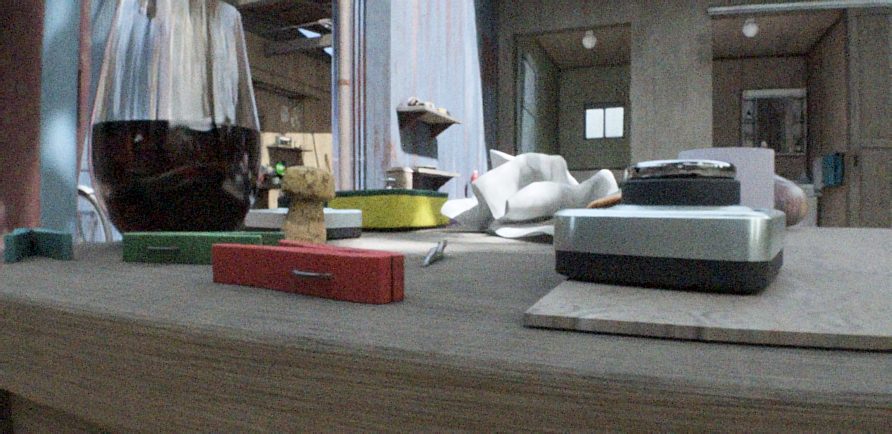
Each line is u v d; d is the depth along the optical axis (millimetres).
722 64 5870
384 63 2540
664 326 87
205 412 98
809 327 82
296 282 131
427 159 2963
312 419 89
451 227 488
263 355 92
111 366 108
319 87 7489
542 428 74
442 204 471
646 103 3767
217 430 97
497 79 4165
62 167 483
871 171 3217
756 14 3515
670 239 118
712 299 109
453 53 3295
